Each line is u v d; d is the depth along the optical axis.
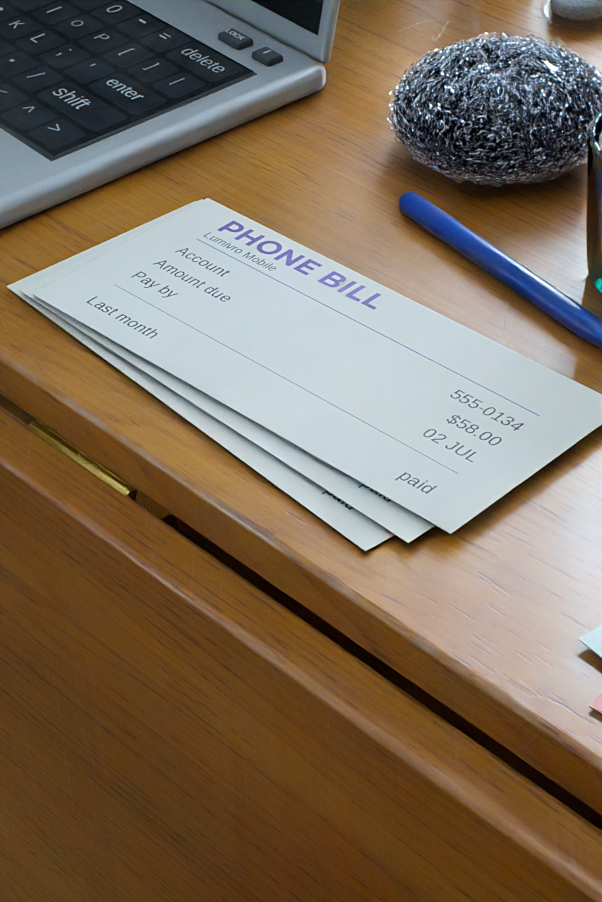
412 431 0.776
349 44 1.020
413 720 0.704
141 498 1.487
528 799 0.675
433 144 0.912
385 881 0.739
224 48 0.989
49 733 0.901
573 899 0.655
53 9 1.022
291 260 0.866
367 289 0.848
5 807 0.978
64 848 0.946
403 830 0.714
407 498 0.747
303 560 0.733
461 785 0.681
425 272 0.867
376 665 0.793
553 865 0.656
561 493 0.756
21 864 0.995
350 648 0.802
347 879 0.759
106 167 0.918
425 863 0.713
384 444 0.771
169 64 0.976
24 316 0.852
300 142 0.950
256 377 0.805
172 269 0.864
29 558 0.838
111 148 0.922
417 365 0.808
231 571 0.765
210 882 0.847
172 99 0.951
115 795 0.879
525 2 1.048
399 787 0.703
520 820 0.669
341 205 0.909
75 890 0.959
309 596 0.738
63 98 0.955
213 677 0.767
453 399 0.790
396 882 0.733
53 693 0.879
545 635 0.700
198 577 0.762
